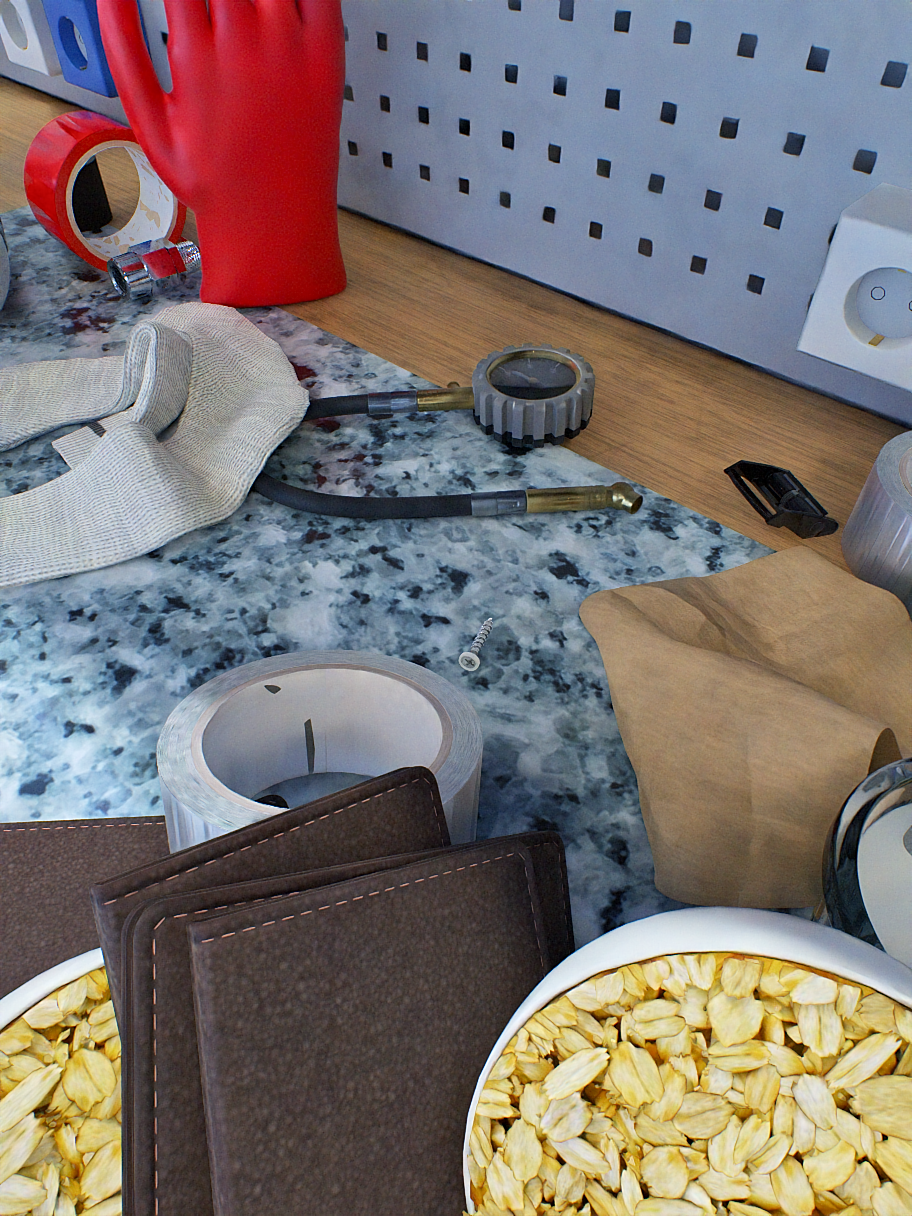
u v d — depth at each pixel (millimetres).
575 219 546
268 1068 162
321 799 209
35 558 404
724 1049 148
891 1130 141
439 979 194
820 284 413
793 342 493
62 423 487
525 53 506
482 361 495
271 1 474
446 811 244
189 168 521
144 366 489
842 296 409
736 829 281
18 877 284
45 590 401
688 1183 152
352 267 649
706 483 466
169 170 522
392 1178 173
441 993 193
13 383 510
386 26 561
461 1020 195
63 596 398
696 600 373
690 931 158
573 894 298
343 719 315
